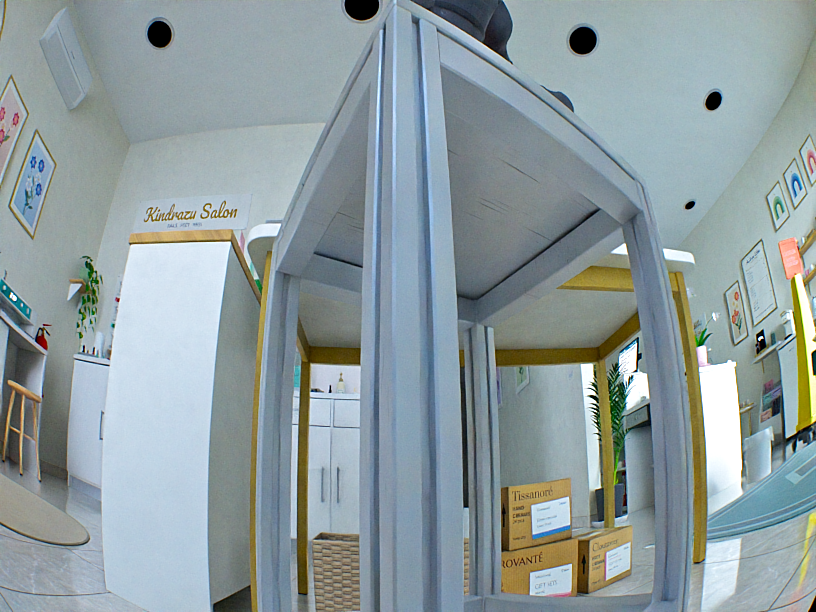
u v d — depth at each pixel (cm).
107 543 61.7
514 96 33.1
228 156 355.1
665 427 36.4
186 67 295.7
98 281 282.2
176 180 343.8
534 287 59.6
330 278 59.2
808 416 134.5
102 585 58.4
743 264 373.2
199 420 74.6
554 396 362.3
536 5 263.0
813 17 102.8
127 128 337.8
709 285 454.4
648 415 279.9
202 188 342.1
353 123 34.1
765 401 300.7
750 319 358.2
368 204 25.5
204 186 342.9
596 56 293.5
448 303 22.0
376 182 25.2
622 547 96.0
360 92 32.5
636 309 123.1
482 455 63.4
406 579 16.3
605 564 93.1
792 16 143.3
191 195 339.1
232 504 84.7
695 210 455.1
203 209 334.0
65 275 255.4
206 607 61.6
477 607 54.5
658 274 39.9
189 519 67.6
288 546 44.8
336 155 37.4
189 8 247.3
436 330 21.1
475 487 63.7
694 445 86.0
